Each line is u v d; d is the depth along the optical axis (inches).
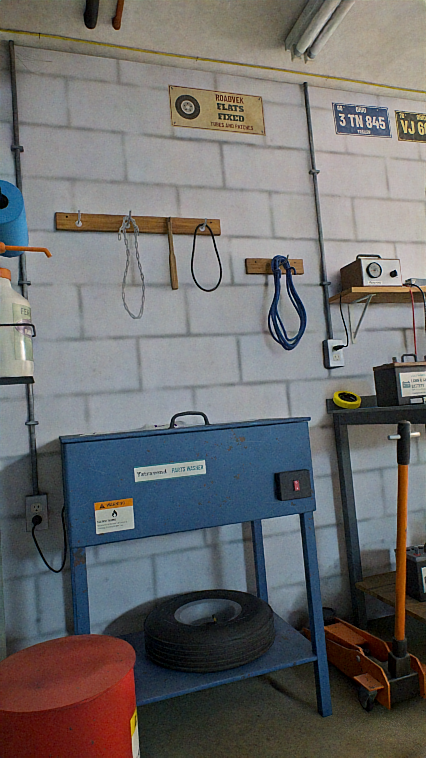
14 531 67.67
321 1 68.61
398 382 71.53
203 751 53.60
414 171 94.41
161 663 57.43
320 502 81.81
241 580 76.52
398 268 82.56
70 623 68.65
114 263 75.39
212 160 81.97
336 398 81.67
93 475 52.08
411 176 94.08
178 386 76.52
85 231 74.55
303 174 86.97
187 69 82.22
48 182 73.61
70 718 35.88
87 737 36.29
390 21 75.49
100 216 74.69
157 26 72.75
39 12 68.60
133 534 52.72
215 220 80.27
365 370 86.87
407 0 71.77
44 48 75.18
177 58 79.58
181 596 68.73
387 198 91.90
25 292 70.21
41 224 72.71
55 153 74.34
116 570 71.15
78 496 51.43
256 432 58.03
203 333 78.57
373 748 51.90
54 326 71.86
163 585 72.92
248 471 57.26
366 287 79.13
